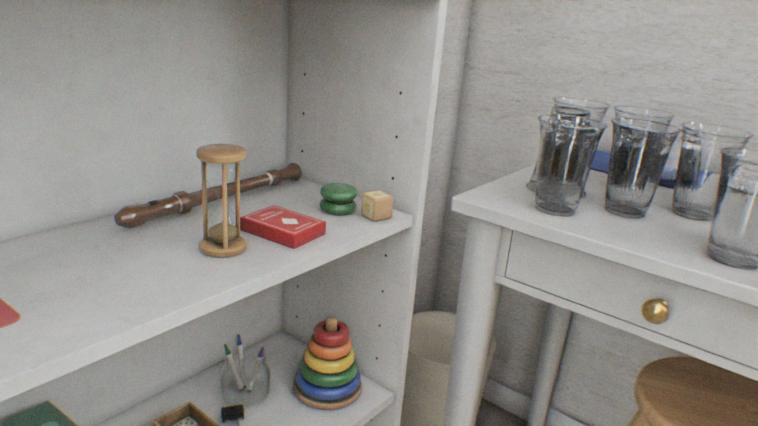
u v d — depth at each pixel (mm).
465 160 1521
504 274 932
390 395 989
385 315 969
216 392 962
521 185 1001
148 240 728
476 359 988
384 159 894
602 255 785
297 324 1117
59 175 729
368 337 1006
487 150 1475
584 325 1423
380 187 912
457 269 1617
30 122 685
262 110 958
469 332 983
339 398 940
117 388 885
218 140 905
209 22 835
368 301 986
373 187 921
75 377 824
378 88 870
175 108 831
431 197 1514
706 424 921
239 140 937
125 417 892
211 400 943
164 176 847
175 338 947
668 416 929
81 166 747
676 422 917
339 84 915
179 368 971
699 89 1157
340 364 935
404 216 876
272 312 1116
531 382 1554
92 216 778
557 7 1288
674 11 1152
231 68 887
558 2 1284
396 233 914
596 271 835
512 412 1601
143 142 806
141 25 758
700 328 766
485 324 973
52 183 725
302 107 976
